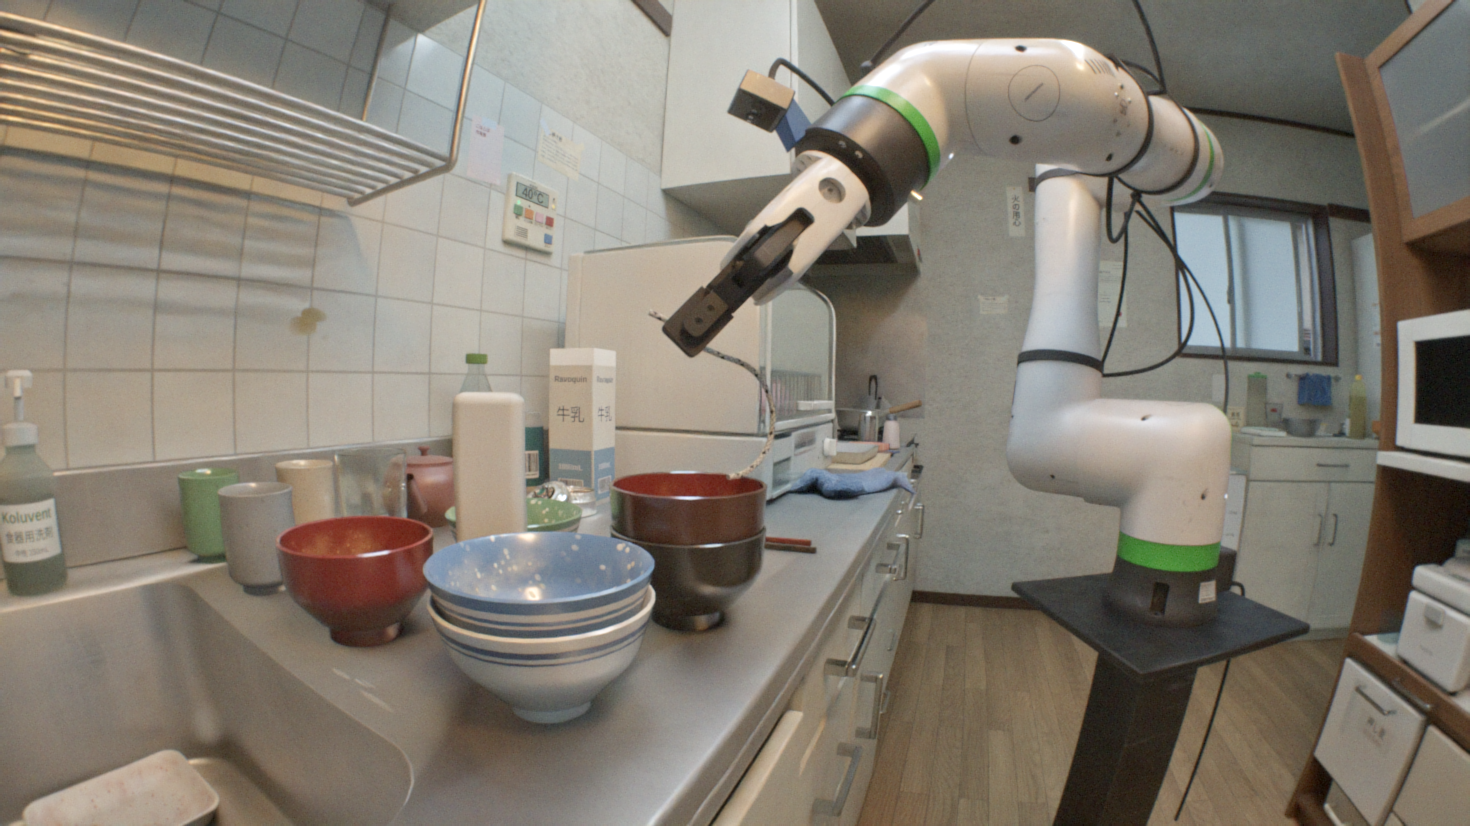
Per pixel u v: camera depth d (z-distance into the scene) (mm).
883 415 2048
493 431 345
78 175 263
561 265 1019
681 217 1465
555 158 969
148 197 342
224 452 457
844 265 2631
